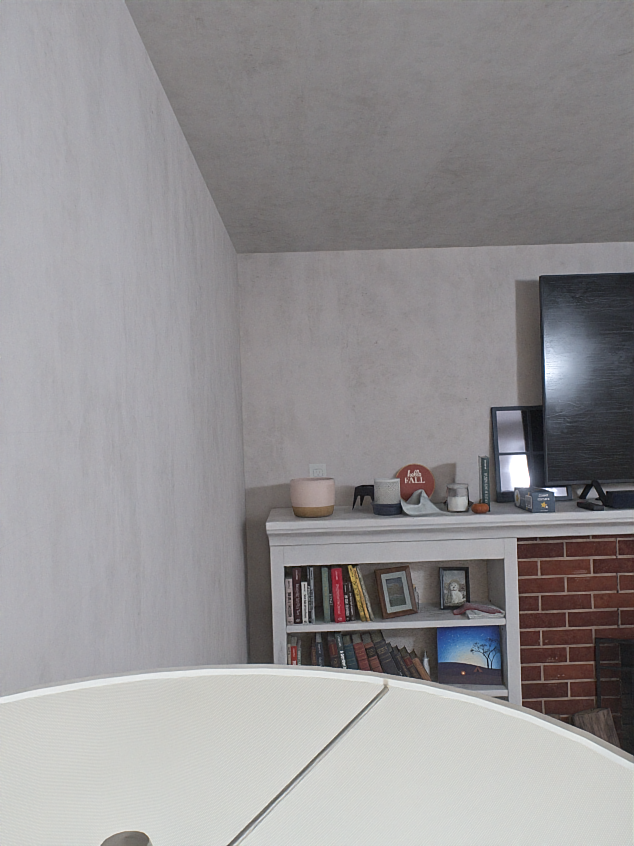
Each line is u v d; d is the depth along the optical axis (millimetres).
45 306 819
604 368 3029
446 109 1734
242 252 3155
